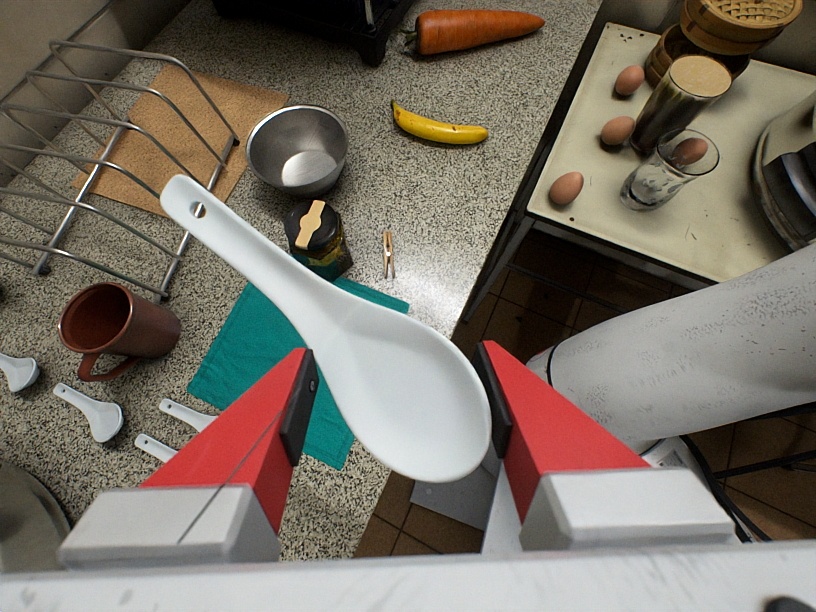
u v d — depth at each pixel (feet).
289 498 1.245
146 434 1.337
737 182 1.756
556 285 3.784
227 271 1.556
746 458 3.507
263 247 0.366
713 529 0.180
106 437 1.261
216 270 1.560
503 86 1.859
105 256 1.607
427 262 1.532
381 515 3.466
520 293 4.184
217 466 0.228
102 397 1.391
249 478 0.220
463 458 0.301
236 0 1.959
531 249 4.373
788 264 0.696
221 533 0.182
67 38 1.755
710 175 1.776
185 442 1.322
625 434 1.030
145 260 1.591
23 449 1.336
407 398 0.338
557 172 1.819
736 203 1.717
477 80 1.881
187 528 0.185
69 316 1.206
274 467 0.251
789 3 1.591
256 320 1.471
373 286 1.504
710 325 0.783
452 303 1.465
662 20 2.083
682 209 1.717
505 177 1.665
